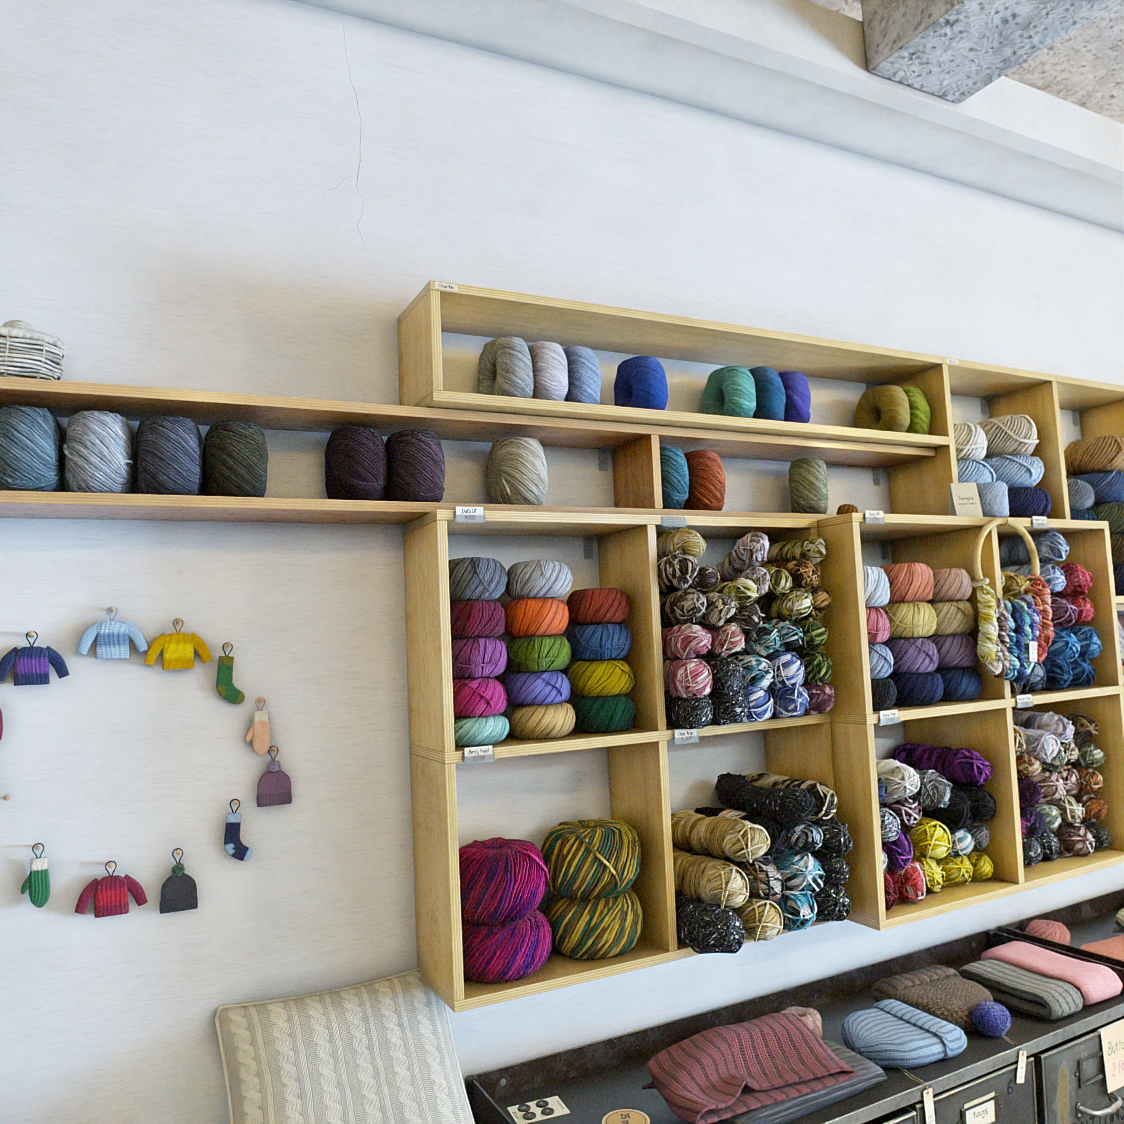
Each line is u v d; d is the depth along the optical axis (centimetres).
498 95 188.5
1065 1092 178.5
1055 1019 185.2
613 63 194.5
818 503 198.7
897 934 215.2
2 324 142.6
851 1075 159.6
